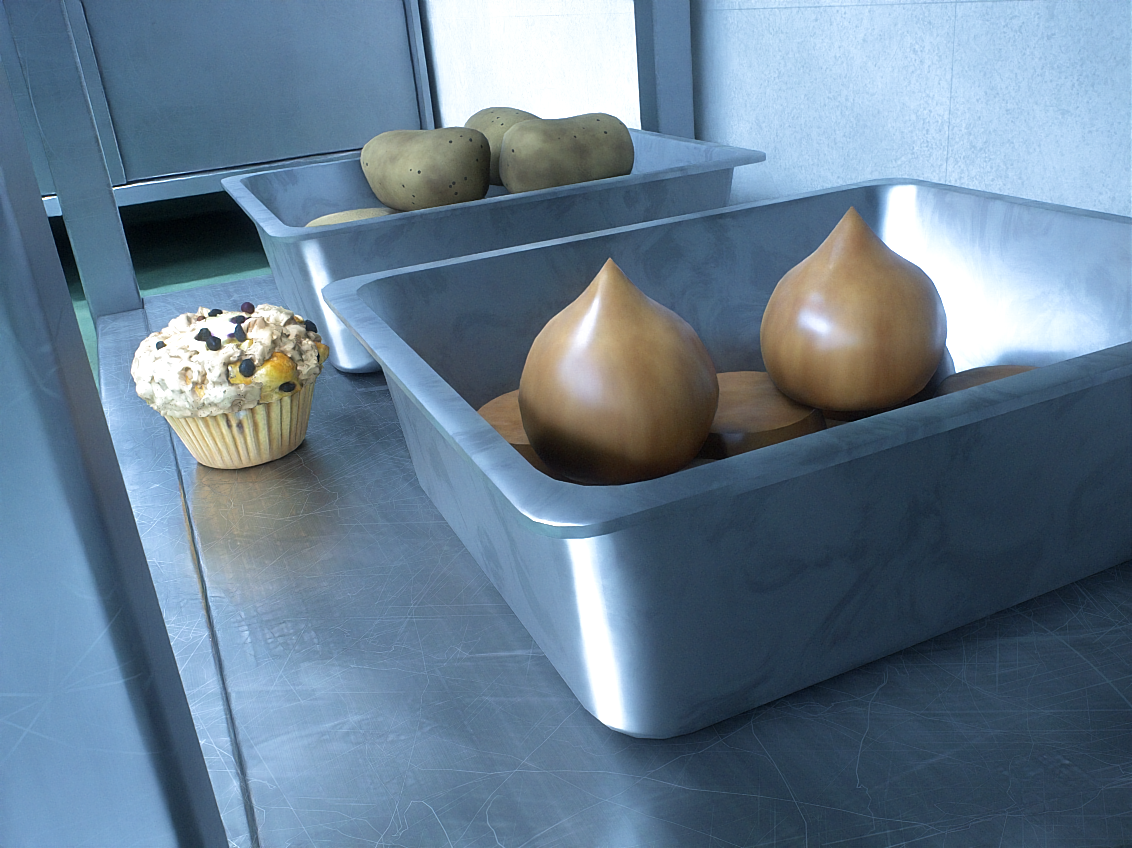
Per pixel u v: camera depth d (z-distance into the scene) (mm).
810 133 853
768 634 292
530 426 359
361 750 314
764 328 412
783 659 300
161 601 405
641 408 339
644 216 655
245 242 2007
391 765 307
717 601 277
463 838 278
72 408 92
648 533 255
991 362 502
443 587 397
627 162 672
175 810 107
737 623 284
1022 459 307
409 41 1749
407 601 390
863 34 767
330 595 398
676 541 260
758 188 942
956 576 319
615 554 258
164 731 105
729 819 276
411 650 360
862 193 542
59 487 92
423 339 463
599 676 287
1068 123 622
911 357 385
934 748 294
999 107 667
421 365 338
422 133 665
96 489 95
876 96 770
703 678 288
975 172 699
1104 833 261
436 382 321
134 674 101
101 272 808
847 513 284
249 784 305
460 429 285
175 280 1761
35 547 92
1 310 85
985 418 271
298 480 498
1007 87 657
